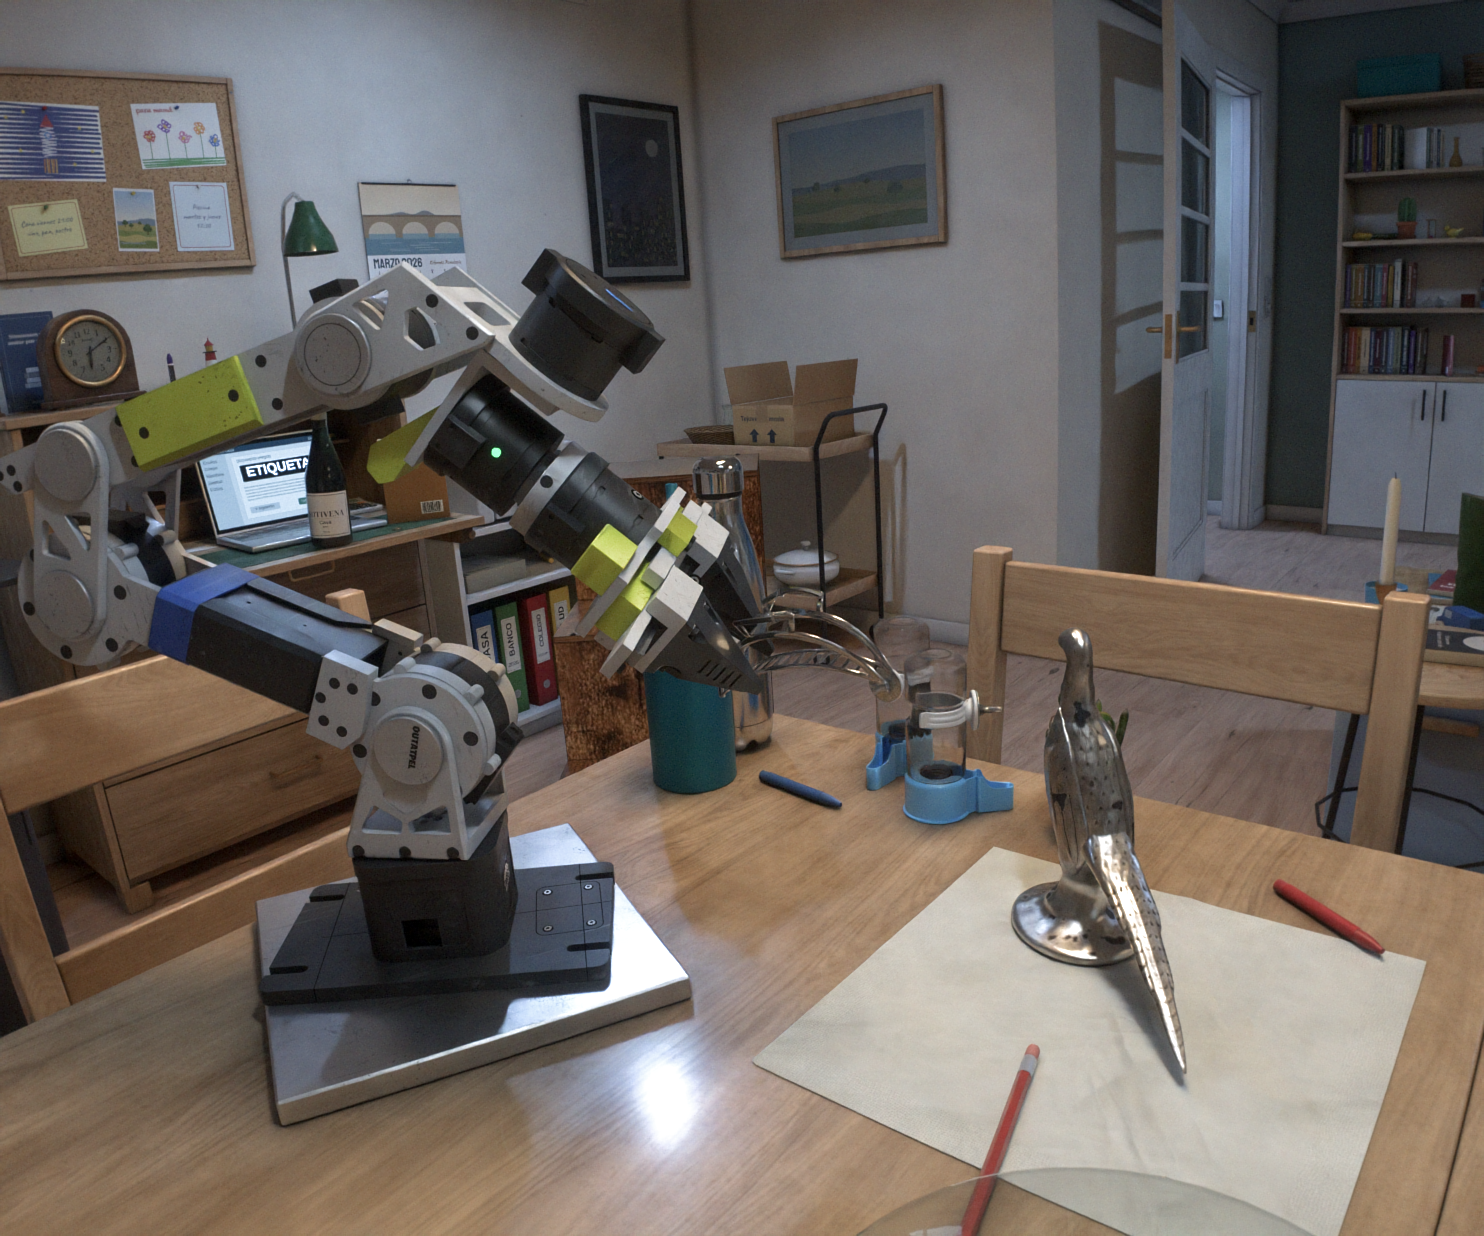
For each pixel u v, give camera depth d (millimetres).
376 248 2937
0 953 1673
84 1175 498
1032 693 3162
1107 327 3440
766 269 3794
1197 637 900
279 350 543
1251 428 4948
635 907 726
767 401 3617
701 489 915
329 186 2806
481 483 556
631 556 531
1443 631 1772
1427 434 4479
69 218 2314
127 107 2366
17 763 813
